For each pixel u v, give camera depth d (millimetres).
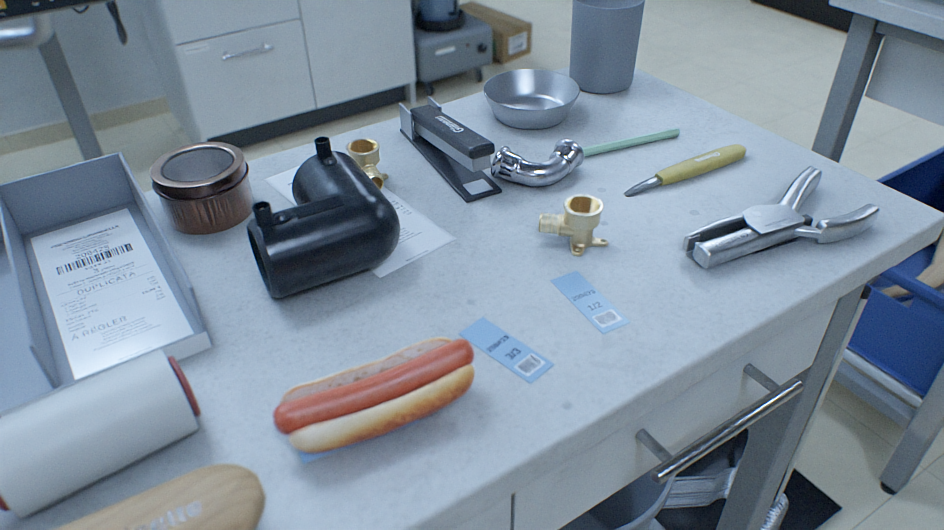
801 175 637
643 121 770
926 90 1123
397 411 426
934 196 1741
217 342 511
